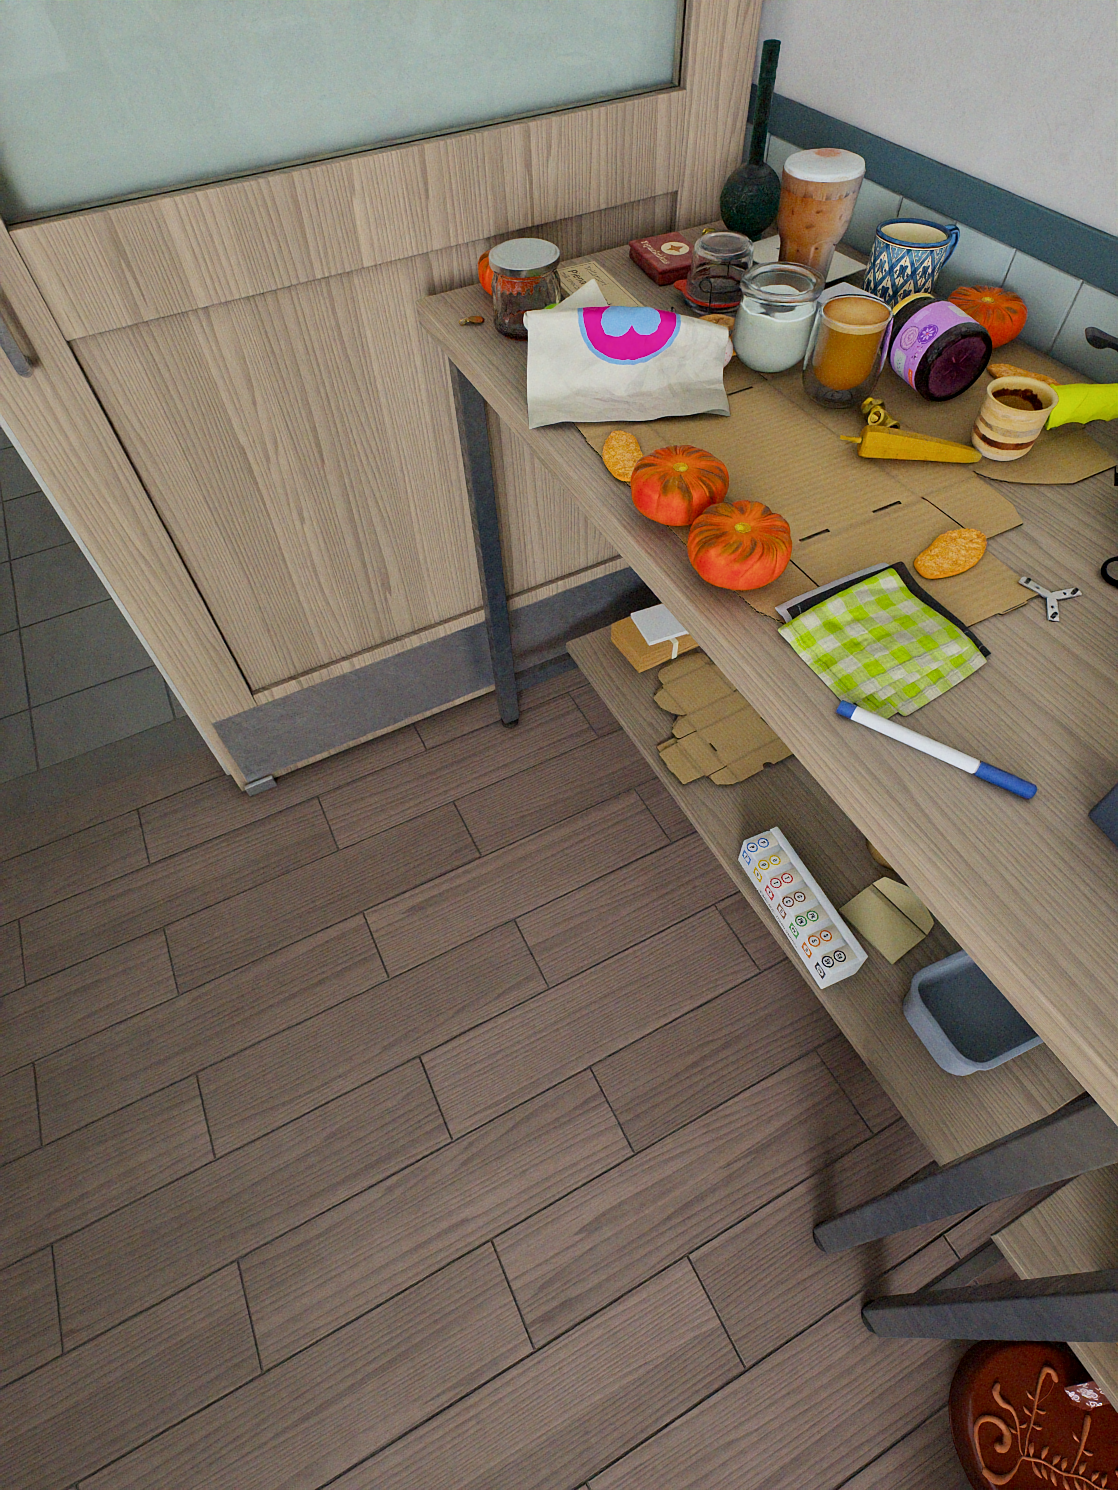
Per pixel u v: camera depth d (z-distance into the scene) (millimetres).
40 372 975
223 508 1221
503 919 1491
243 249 980
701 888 1516
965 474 789
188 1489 1031
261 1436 1059
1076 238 851
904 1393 1063
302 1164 1254
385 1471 1034
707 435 845
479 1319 1127
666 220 1217
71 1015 1410
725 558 662
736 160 1188
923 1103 1129
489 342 988
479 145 1017
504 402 910
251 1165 1256
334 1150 1265
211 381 1083
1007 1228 1035
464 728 1769
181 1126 1294
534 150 1051
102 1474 1042
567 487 840
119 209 898
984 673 638
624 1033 1358
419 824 1623
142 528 1173
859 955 1190
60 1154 1275
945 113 933
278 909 1520
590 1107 1290
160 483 1150
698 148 1149
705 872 1535
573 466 825
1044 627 665
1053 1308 655
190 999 1420
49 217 888
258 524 1268
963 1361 1075
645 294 1050
